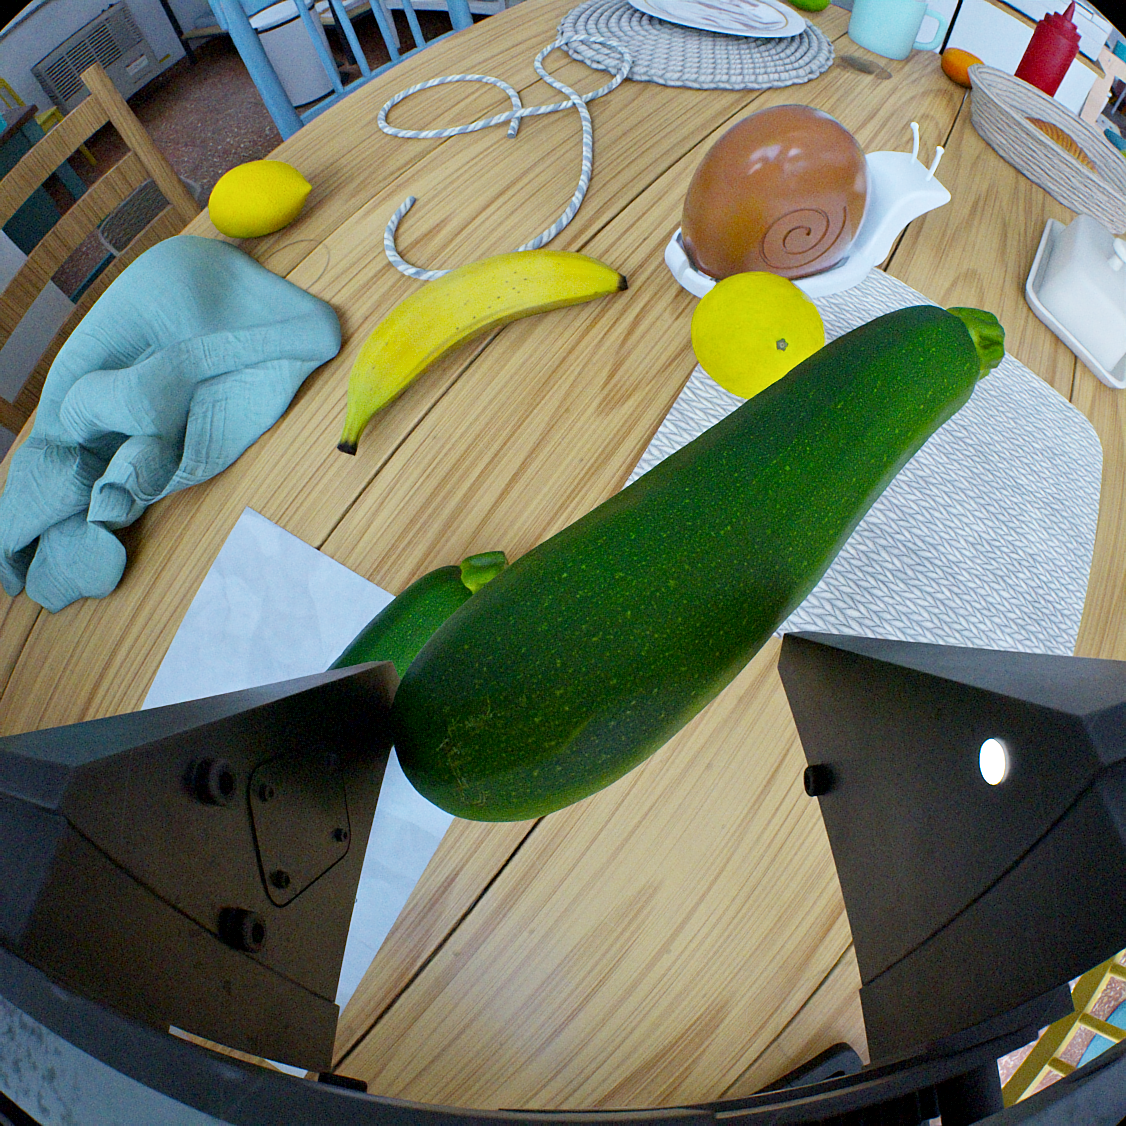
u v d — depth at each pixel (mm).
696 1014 209
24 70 1028
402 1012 214
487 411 285
